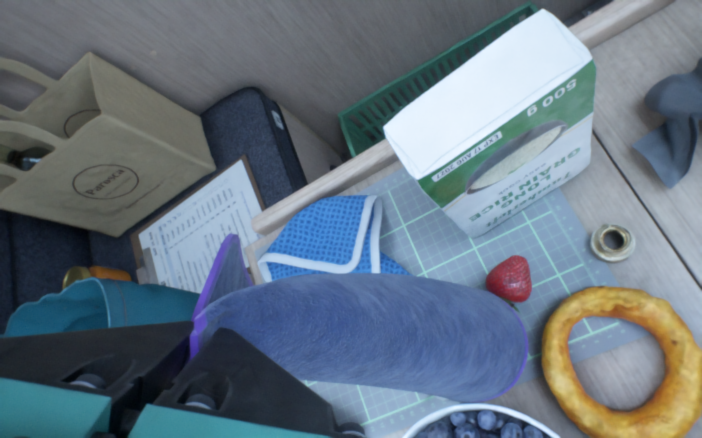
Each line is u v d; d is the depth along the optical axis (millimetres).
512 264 368
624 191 373
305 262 449
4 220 945
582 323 362
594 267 368
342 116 1112
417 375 237
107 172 838
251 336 152
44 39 749
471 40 1013
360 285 210
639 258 358
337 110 1173
